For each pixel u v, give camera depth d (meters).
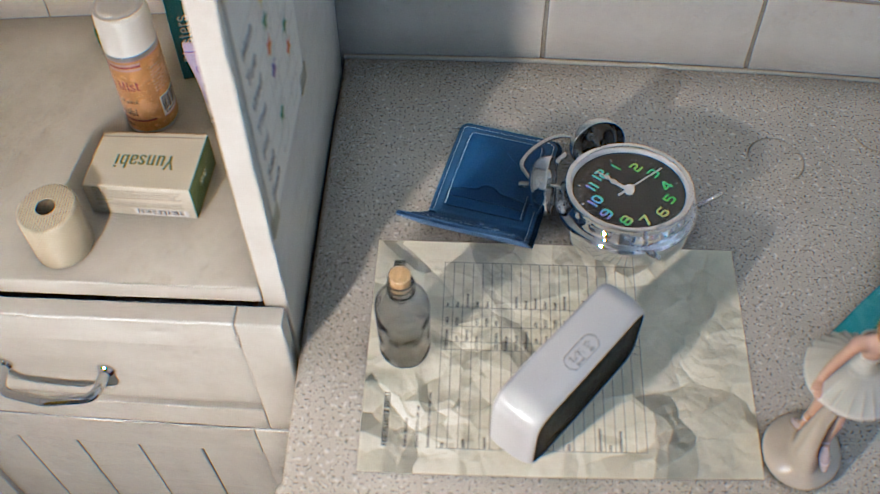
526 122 0.877
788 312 0.752
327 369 0.727
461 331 0.745
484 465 0.679
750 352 0.731
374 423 0.699
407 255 0.788
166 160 0.709
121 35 0.683
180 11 0.749
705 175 0.839
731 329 0.743
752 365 0.724
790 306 0.756
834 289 0.765
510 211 0.808
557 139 0.864
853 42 0.877
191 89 0.803
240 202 0.599
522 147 0.849
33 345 0.743
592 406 0.705
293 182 0.702
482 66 0.922
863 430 0.689
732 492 0.663
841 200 0.821
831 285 0.767
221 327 0.690
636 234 0.741
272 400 0.783
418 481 0.673
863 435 0.686
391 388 0.716
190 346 0.729
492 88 0.904
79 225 0.676
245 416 0.812
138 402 0.806
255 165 0.574
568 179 0.781
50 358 0.760
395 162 0.849
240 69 0.521
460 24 0.894
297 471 0.678
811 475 0.650
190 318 0.689
